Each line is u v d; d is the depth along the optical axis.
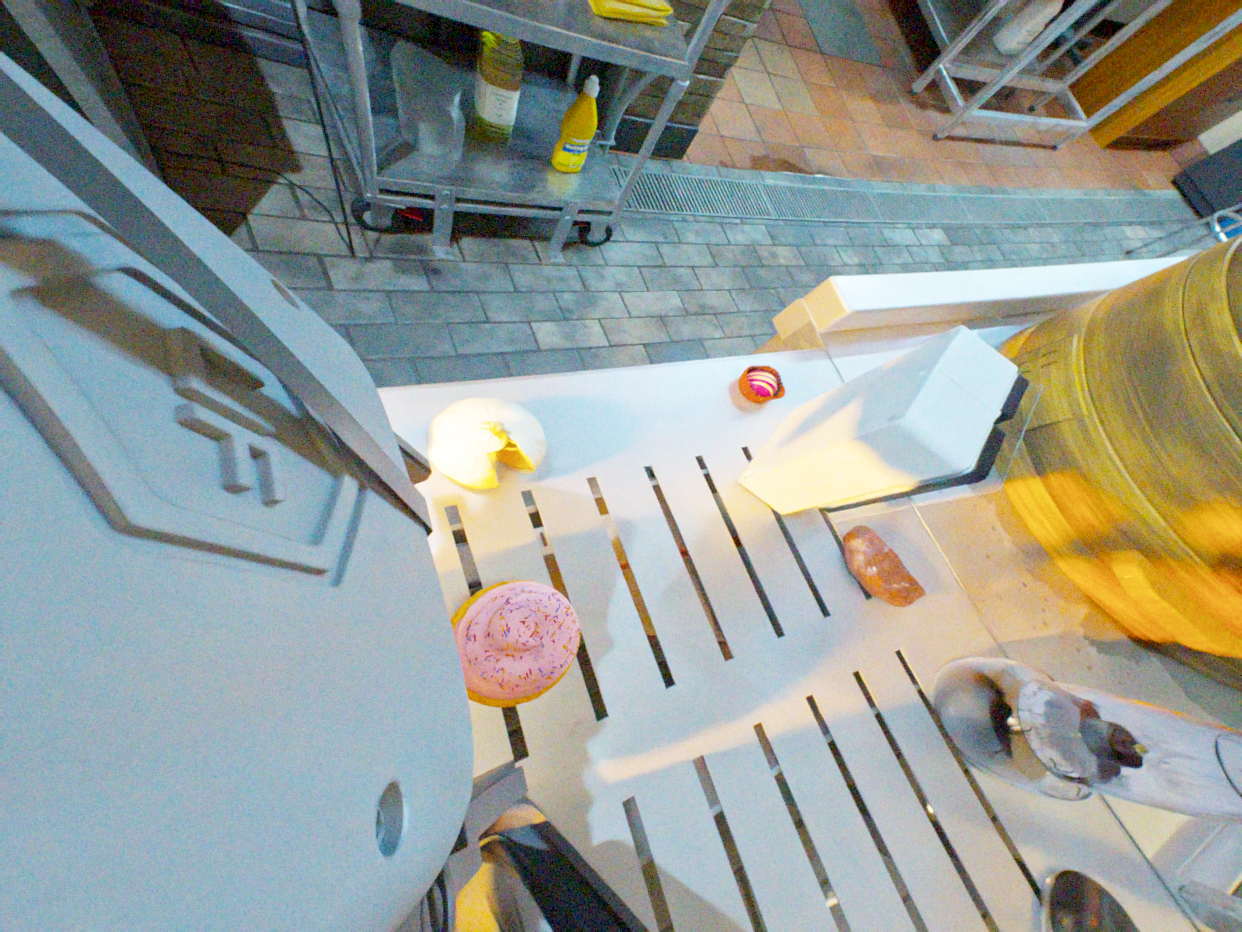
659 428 0.358
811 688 0.327
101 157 0.058
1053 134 3.208
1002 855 0.336
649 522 0.326
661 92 1.609
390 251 1.281
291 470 0.056
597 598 0.295
